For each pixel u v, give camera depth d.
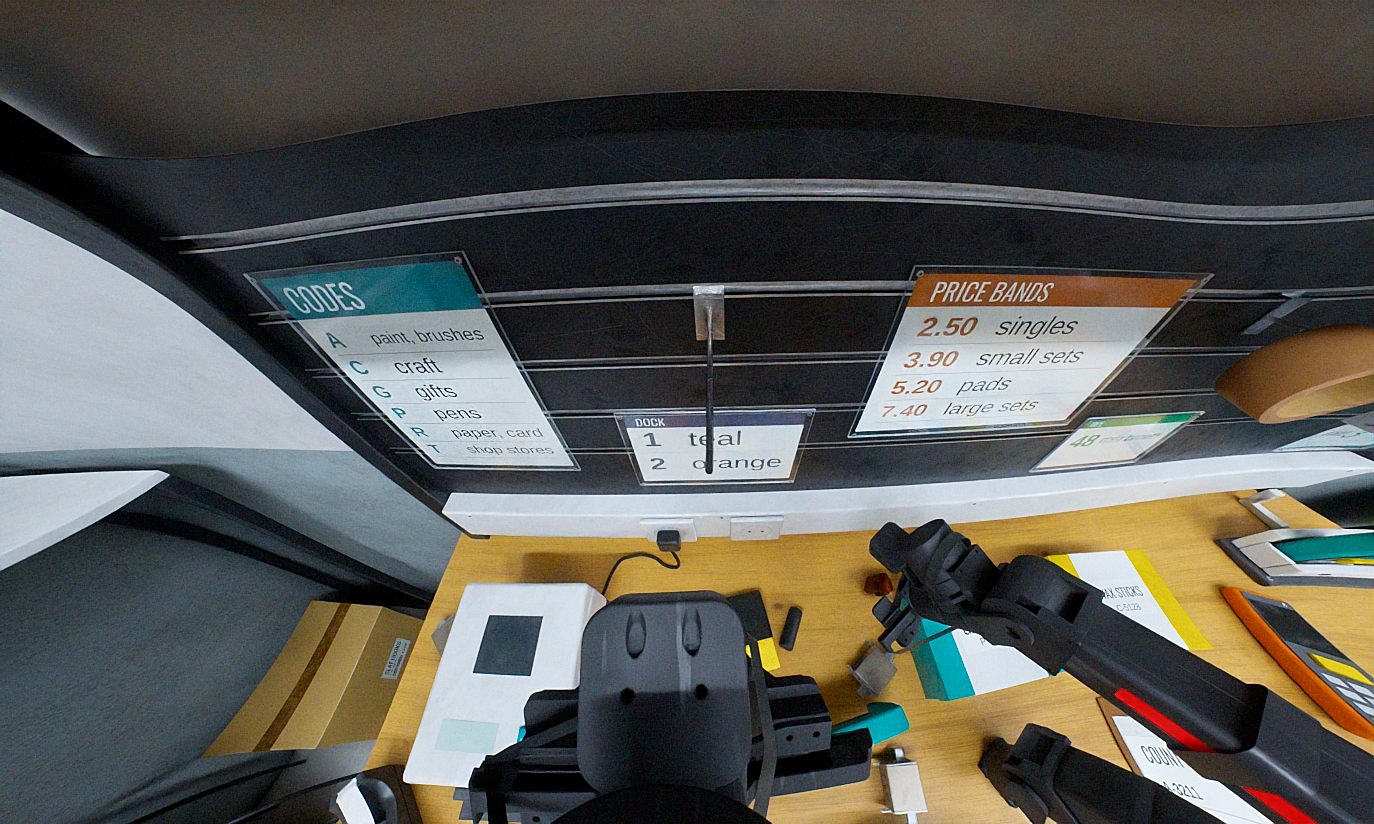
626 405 0.368
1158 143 0.186
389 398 0.354
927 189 0.229
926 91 0.210
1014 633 0.256
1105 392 0.370
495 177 0.206
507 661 0.387
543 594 0.446
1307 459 0.520
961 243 0.243
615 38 0.190
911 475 0.494
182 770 0.704
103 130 0.203
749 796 0.116
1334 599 0.488
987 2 0.174
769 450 0.433
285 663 0.818
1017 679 0.397
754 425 0.395
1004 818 0.344
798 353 0.319
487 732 0.334
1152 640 0.198
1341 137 0.184
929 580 0.323
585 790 0.113
